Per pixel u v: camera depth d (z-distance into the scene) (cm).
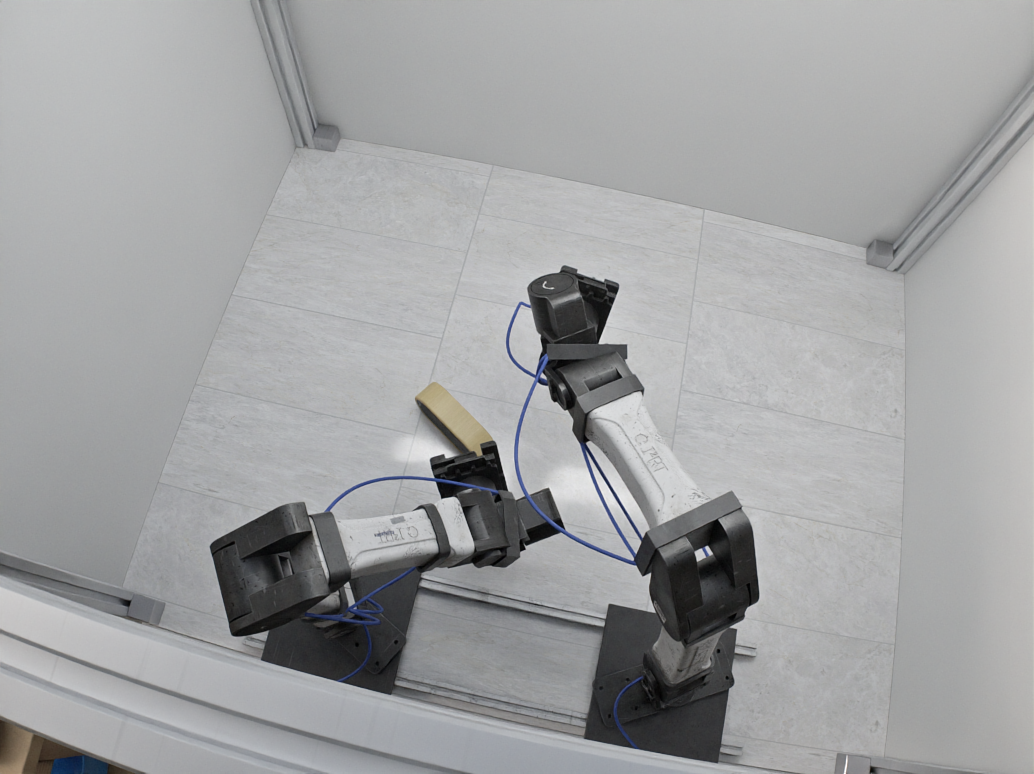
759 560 111.2
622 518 112.8
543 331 81.9
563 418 118.4
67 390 83.4
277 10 105.6
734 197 130.1
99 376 89.8
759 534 112.7
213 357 119.6
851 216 126.9
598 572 109.6
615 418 73.6
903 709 99.2
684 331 125.3
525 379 120.7
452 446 115.9
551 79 113.5
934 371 113.9
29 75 63.9
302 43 115.8
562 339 79.8
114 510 99.4
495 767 19.2
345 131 135.7
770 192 126.5
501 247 129.8
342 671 100.0
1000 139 96.5
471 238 130.3
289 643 101.0
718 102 110.2
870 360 125.0
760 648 106.2
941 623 95.6
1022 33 83.5
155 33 83.0
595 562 110.1
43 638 19.6
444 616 106.2
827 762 100.2
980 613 87.0
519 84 116.0
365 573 70.8
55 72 67.6
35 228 71.3
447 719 19.6
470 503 78.8
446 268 127.8
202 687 19.5
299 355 120.4
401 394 118.7
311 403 117.4
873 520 114.3
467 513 78.9
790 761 100.2
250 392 117.6
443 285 126.5
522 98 118.8
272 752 19.8
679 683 84.7
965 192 109.6
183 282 106.6
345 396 118.1
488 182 135.0
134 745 18.7
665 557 63.5
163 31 84.5
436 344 122.3
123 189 85.8
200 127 100.3
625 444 71.8
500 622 106.2
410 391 119.0
